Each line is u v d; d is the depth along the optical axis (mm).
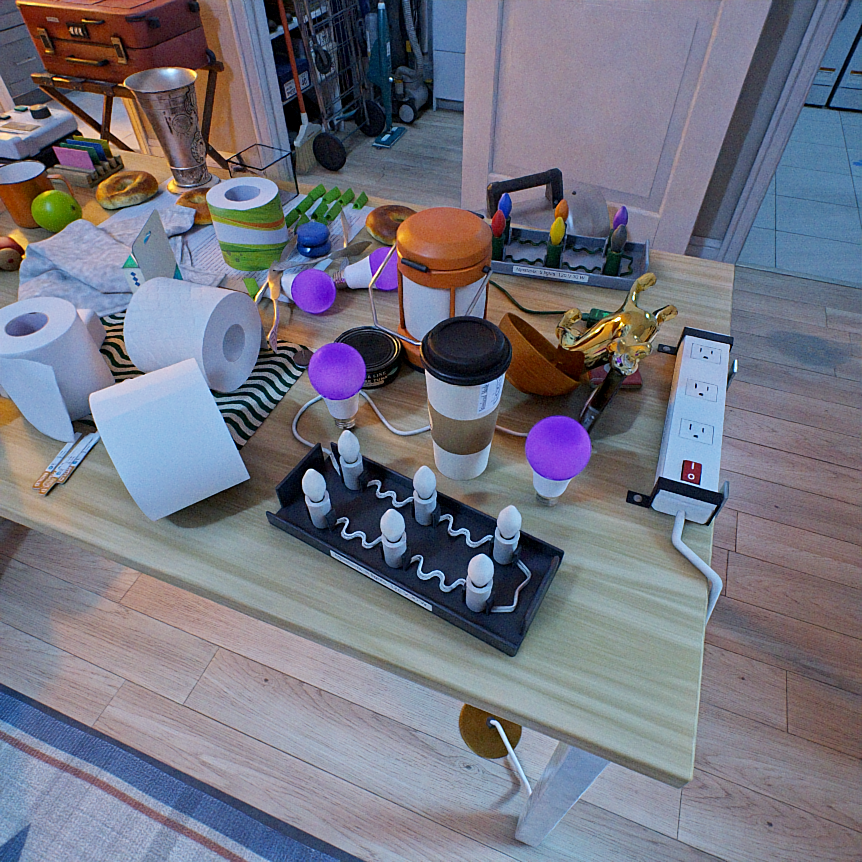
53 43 2077
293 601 530
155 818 1040
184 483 530
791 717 1155
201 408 522
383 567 548
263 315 816
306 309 793
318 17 2734
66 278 855
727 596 1327
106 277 810
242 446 652
